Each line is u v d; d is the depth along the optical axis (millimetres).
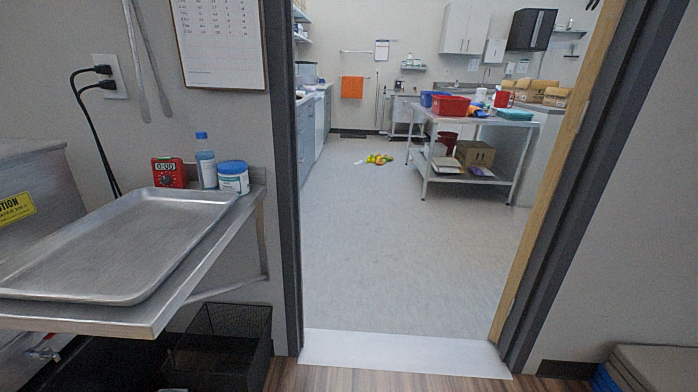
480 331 1373
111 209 663
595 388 1120
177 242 579
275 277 1045
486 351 1270
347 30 4669
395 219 2370
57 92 808
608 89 773
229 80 747
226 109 802
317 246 1975
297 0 3543
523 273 1148
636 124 758
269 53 733
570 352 1120
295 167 907
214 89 759
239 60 726
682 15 652
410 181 3192
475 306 1518
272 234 968
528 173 2529
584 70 843
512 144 2813
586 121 859
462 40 4359
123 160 884
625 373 1000
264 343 1017
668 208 851
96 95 806
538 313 1042
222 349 1161
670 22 659
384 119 5226
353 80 4804
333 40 4740
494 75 4824
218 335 1137
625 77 740
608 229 890
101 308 421
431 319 1429
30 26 741
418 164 3003
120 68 770
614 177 821
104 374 771
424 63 4807
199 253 551
